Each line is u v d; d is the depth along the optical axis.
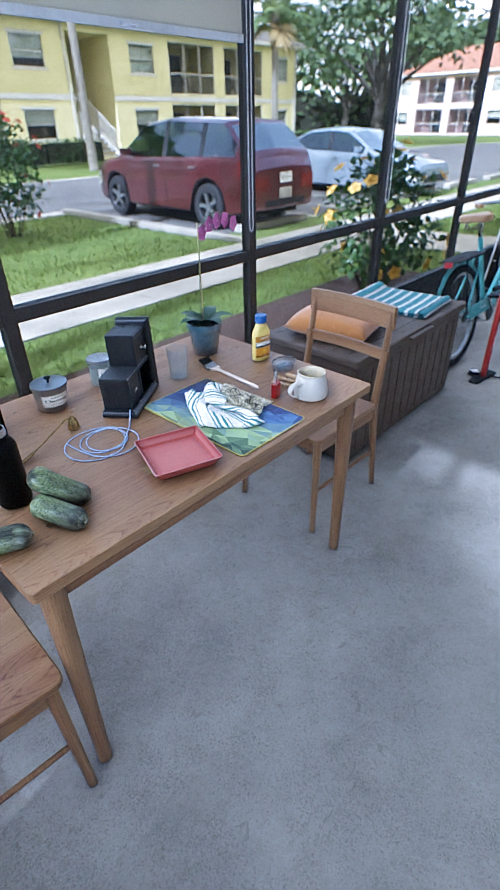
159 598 1.863
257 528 2.175
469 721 1.467
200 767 1.373
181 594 1.877
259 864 1.192
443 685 1.561
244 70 2.054
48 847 1.226
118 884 1.164
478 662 1.626
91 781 1.319
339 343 2.214
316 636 1.716
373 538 2.113
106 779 1.351
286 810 1.284
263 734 1.444
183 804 1.299
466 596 1.850
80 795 1.320
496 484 2.412
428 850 1.210
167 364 1.843
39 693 1.070
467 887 1.151
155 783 1.341
